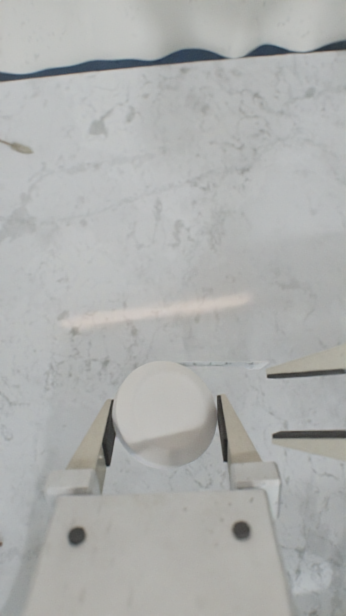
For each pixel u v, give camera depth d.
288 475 0.488
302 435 0.170
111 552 0.128
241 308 0.539
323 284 0.549
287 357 0.524
